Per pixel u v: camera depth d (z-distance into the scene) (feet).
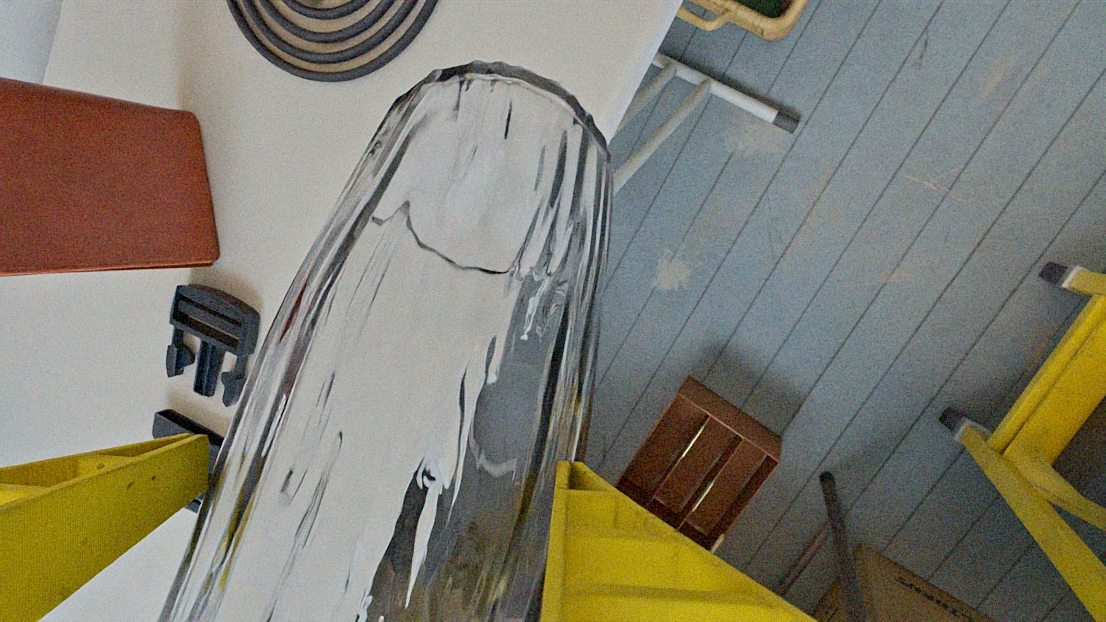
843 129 3.569
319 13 1.173
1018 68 3.267
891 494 3.708
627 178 3.214
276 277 1.301
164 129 1.245
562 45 1.046
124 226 1.155
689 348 4.004
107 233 1.125
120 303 1.461
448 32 1.111
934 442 3.600
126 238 1.157
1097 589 1.837
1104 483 2.466
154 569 1.528
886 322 3.611
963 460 3.562
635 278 4.068
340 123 1.207
